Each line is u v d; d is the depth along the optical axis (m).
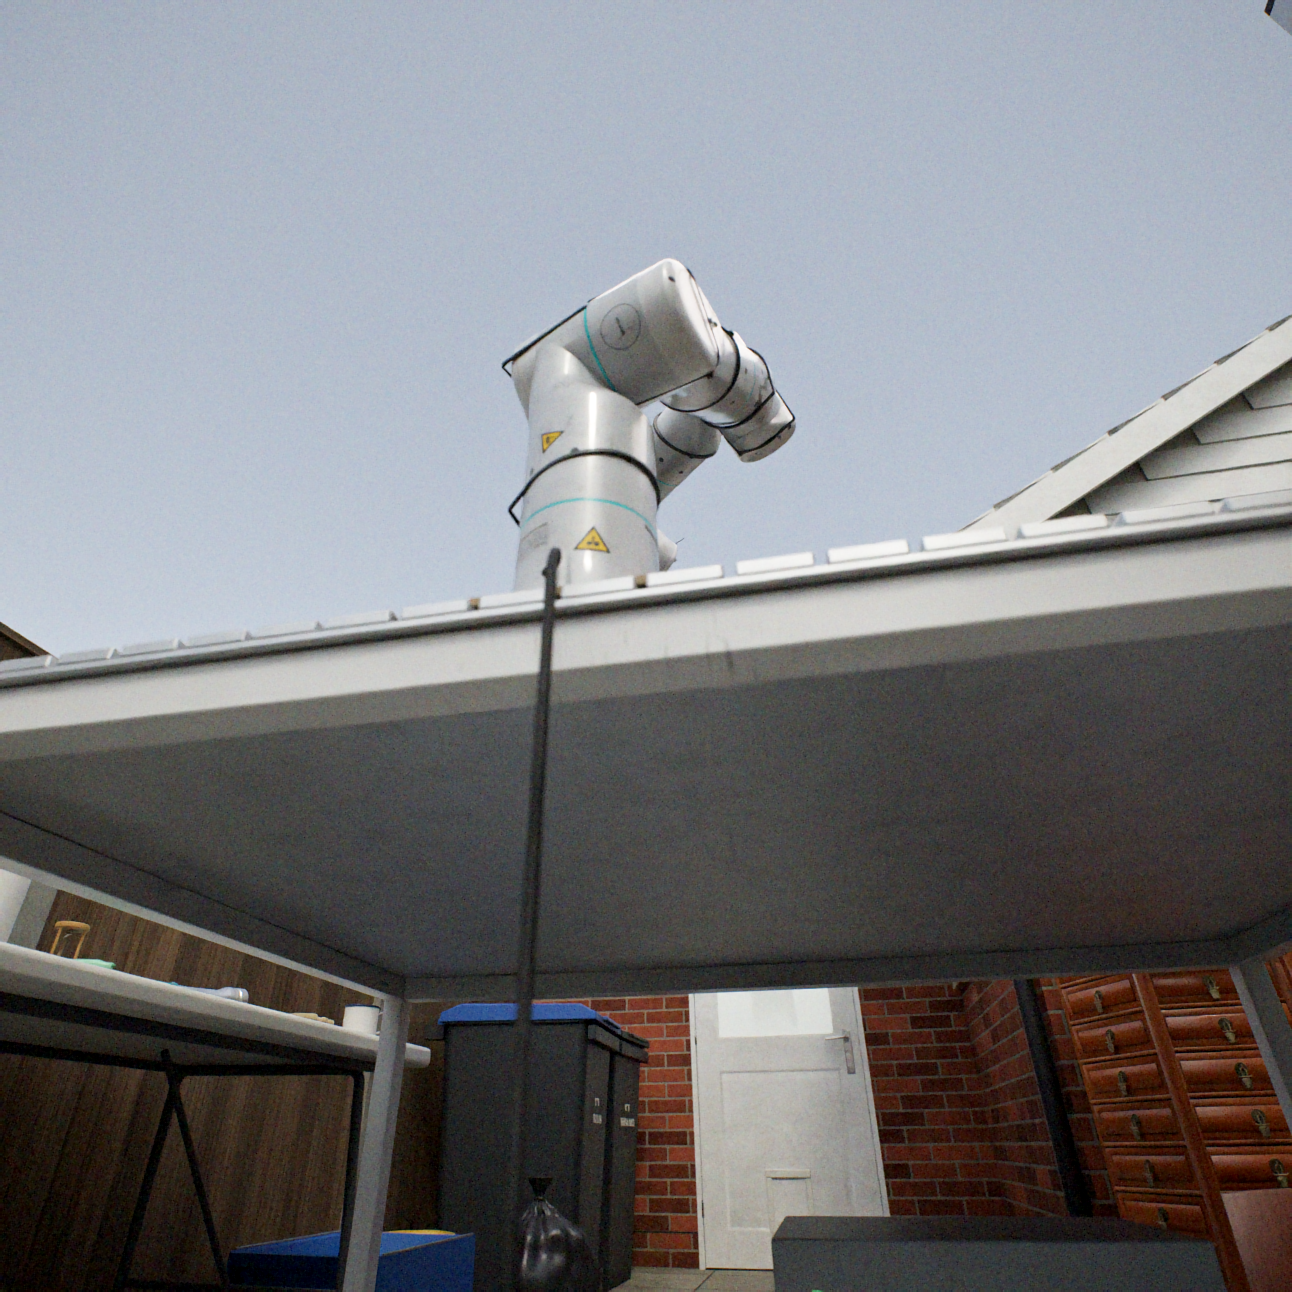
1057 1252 0.709
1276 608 0.448
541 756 0.421
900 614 0.475
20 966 0.974
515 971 1.592
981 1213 3.727
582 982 1.582
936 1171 3.854
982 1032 3.768
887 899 1.133
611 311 0.761
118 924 2.023
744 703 0.633
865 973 1.479
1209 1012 1.916
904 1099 4.047
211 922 1.131
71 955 1.882
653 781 0.766
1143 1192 1.910
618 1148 3.608
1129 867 1.013
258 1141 2.408
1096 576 0.460
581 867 0.999
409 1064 1.885
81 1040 1.507
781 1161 4.026
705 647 0.492
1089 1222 0.871
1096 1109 2.085
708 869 1.006
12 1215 1.658
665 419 1.242
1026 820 0.862
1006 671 0.592
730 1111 4.199
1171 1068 1.816
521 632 0.529
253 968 2.496
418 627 0.541
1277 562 0.440
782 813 0.839
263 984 2.533
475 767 0.738
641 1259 3.929
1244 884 1.085
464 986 1.627
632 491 0.674
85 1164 1.840
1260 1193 1.662
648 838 0.905
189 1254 2.097
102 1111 1.904
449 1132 3.101
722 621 0.500
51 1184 1.754
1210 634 0.549
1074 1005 2.202
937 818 0.855
